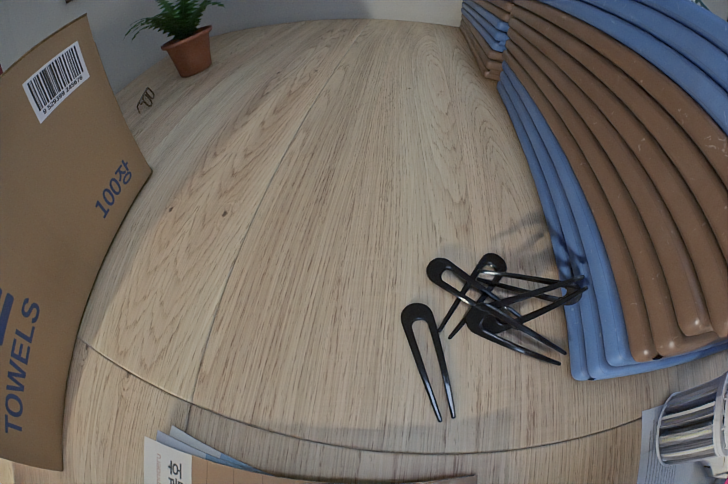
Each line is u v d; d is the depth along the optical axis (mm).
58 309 172
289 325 238
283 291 257
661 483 100
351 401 202
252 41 794
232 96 504
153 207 320
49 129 140
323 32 797
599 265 195
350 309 249
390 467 170
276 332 234
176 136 425
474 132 418
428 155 376
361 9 913
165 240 288
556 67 270
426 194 332
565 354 205
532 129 356
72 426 131
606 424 169
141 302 239
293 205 320
